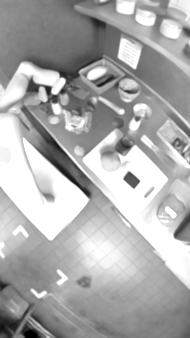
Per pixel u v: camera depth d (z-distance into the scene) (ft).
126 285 4.886
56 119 2.997
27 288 4.825
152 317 4.486
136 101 3.167
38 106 3.155
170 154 2.921
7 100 1.336
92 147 2.950
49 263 5.088
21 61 2.142
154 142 2.971
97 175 2.800
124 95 2.882
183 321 4.317
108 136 2.942
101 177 2.786
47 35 2.024
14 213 5.470
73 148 2.948
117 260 5.117
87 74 3.112
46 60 2.515
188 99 2.358
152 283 4.870
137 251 5.177
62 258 5.138
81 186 5.684
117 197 2.762
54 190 3.250
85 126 2.787
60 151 5.955
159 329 4.297
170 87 2.507
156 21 1.399
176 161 2.891
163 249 2.547
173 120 3.040
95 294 4.817
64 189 3.254
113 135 2.946
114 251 5.193
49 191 3.246
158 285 4.838
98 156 2.863
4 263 5.029
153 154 2.920
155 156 2.912
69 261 5.116
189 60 1.231
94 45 2.976
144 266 5.041
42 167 3.351
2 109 1.312
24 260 5.089
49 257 5.139
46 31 1.937
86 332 4.367
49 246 5.230
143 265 5.051
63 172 5.790
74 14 1.927
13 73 2.230
